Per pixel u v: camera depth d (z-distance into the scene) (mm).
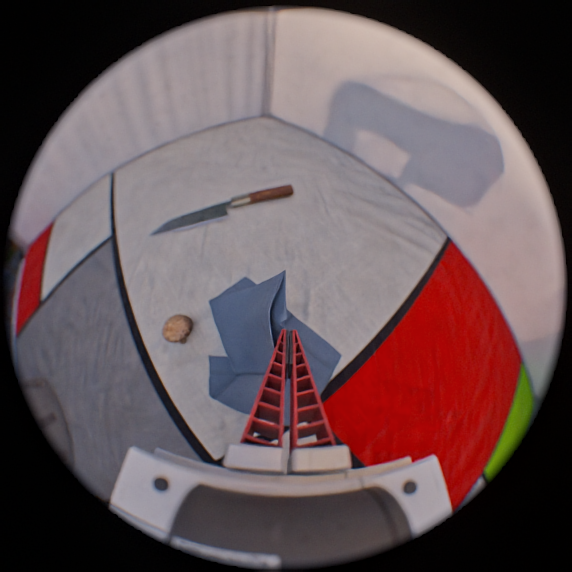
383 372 240
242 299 218
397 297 295
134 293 257
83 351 198
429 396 222
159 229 313
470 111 148
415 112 263
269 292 167
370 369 241
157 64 214
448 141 247
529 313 221
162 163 432
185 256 294
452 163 277
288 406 207
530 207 145
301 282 291
